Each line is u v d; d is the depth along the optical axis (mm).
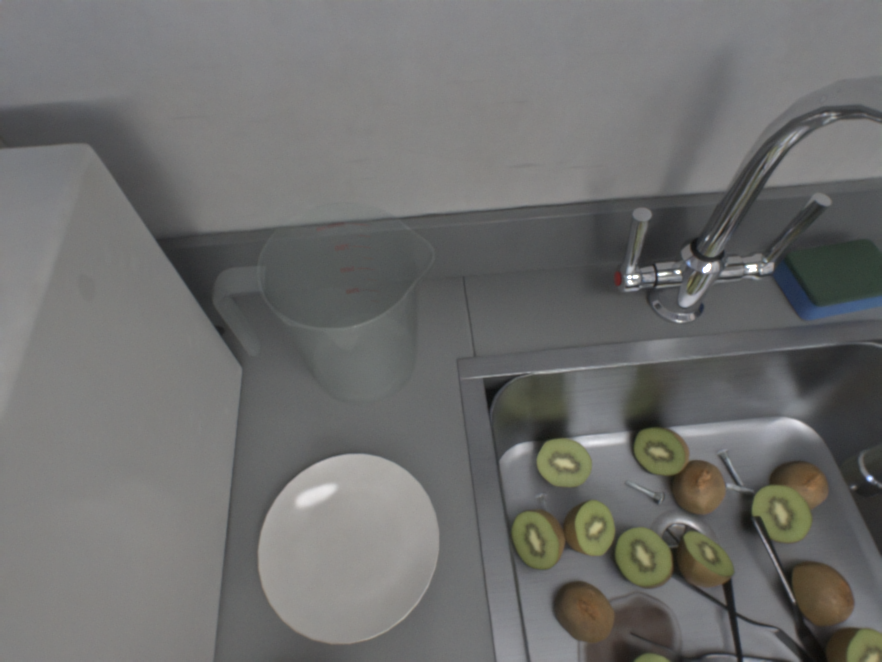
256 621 415
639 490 624
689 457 643
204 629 378
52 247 257
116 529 285
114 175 451
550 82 420
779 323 549
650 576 542
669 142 482
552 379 530
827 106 326
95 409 277
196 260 519
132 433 309
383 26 371
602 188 521
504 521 450
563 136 464
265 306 565
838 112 320
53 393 247
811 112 339
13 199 272
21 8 339
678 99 445
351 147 452
